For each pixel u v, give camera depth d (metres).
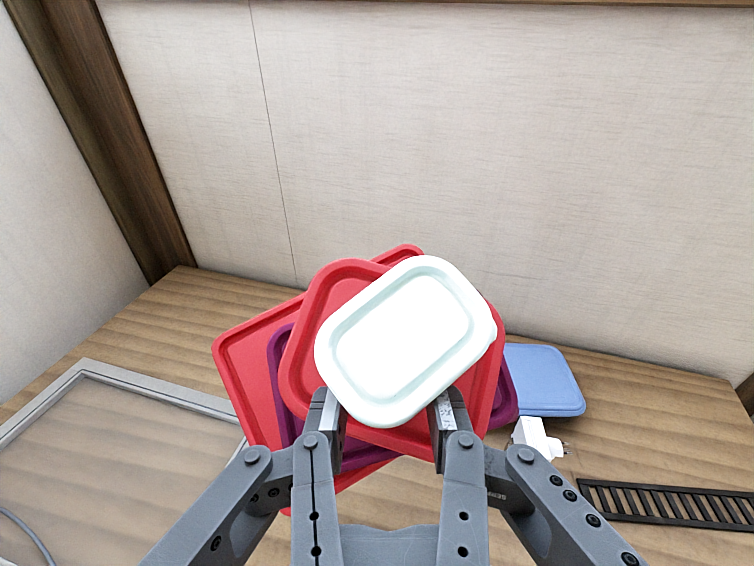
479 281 0.689
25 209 0.634
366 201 0.653
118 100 0.659
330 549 0.085
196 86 0.611
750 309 0.571
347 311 0.146
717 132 0.448
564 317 0.683
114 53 0.616
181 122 0.663
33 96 0.614
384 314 0.147
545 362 0.611
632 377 0.649
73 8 0.577
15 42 0.578
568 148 0.506
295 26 0.511
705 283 0.567
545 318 0.697
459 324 0.147
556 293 0.656
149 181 0.761
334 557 0.083
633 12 0.404
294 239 0.759
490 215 0.601
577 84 0.459
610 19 0.413
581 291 0.639
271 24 0.519
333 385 0.138
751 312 0.574
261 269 0.847
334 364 0.143
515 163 0.539
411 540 0.092
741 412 0.596
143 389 0.605
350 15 0.484
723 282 0.558
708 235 0.523
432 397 0.138
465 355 0.142
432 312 0.148
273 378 0.257
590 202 0.542
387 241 0.694
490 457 0.121
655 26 0.406
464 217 0.616
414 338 0.145
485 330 0.145
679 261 0.557
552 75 0.461
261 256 0.820
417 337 0.145
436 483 0.504
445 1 0.435
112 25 0.588
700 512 0.478
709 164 0.470
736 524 0.464
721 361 0.643
